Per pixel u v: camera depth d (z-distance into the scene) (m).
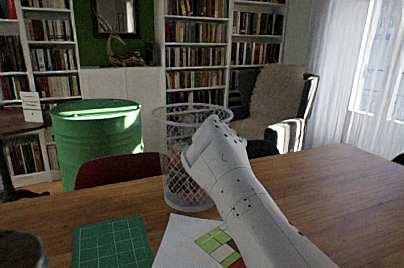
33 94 1.916
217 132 0.460
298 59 3.293
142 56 2.819
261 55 3.382
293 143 2.677
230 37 3.082
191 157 0.490
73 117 1.684
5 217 0.946
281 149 2.491
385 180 1.255
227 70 3.191
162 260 0.778
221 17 2.986
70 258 0.780
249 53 3.289
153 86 2.833
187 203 0.984
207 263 0.772
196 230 0.902
